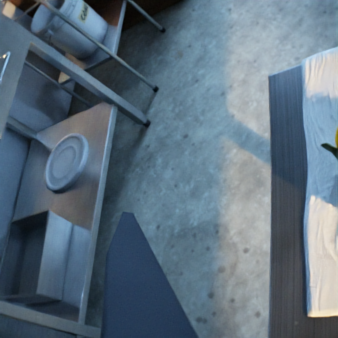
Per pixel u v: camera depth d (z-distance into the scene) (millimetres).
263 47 1871
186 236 1740
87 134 2041
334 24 1670
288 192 525
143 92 2280
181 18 2332
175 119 2046
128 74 2432
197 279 1627
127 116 2083
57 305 1715
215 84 1970
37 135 2344
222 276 1564
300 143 541
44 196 2070
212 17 2170
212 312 1530
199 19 2230
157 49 2354
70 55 2290
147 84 2175
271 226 523
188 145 1929
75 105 2659
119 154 2205
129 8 2485
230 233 1616
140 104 2256
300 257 482
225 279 1551
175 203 1845
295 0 1855
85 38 2084
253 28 1955
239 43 1975
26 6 2527
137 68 2401
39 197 2095
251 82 1838
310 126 539
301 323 450
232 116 1832
